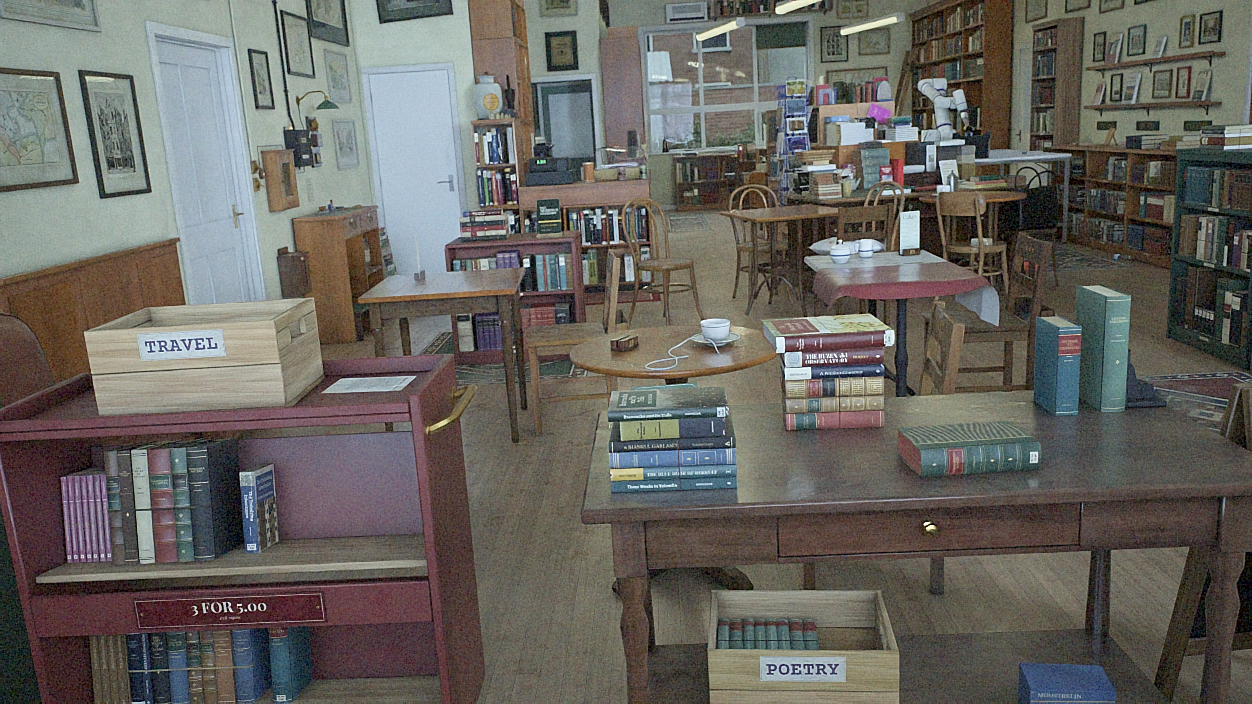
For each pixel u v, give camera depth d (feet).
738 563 5.967
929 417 7.090
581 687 8.498
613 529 5.908
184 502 7.027
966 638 7.784
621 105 41.547
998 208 26.115
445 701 6.862
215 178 19.993
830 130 28.226
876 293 13.324
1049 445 6.365
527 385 18.737
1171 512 5.811
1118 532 5.849
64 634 6.836
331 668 7.807
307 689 7.626
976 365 18.191
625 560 5.950
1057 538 5.869
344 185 27.348
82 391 7.525
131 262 15.812
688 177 53.024
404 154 29.608
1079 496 5.635
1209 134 17.862
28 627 6.832
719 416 5.890
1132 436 6.438
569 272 20.173
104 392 6.571
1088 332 7.120
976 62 41.684
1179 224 18.842
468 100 29.194
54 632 6.835
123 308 15.469
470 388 7.233
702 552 5.958
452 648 6.964
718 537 5.933
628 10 52.740
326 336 23.712
